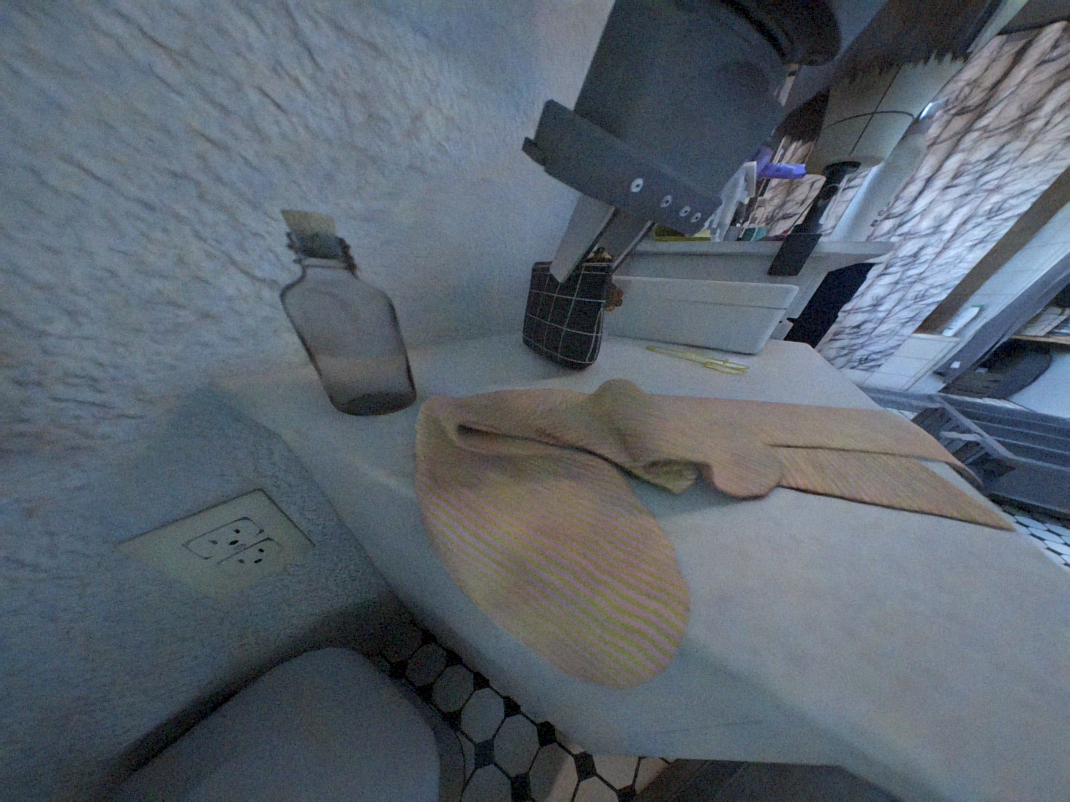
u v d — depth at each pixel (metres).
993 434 1.037
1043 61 1.285
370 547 0.301
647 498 0.098
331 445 0.116
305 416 0.136
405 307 0.254
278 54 0.144
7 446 0.130
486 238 0.293
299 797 0.197
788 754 0.091
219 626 0.242
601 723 0.206
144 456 0.165
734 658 0.057
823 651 0.059
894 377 2.037
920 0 0.272
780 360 0.324
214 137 0.139
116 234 0.129
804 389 0.227
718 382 0.230
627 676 0.060
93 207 0.122
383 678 0.268
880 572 0.077
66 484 0.147
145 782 0.202
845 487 0.108
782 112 0.130
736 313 0.325
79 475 0.149
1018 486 0.832
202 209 0.145
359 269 0.213
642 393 0.124
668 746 0.153
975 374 1.958
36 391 0.130
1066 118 1.311
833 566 0.078
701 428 0.138
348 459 0.110
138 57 0.117
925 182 1.577
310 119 0.162
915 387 1.996
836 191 0.369
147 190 0.131
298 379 0.180
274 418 0.135
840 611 0.067
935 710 0.051
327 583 0.318
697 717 0.112
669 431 0.098
